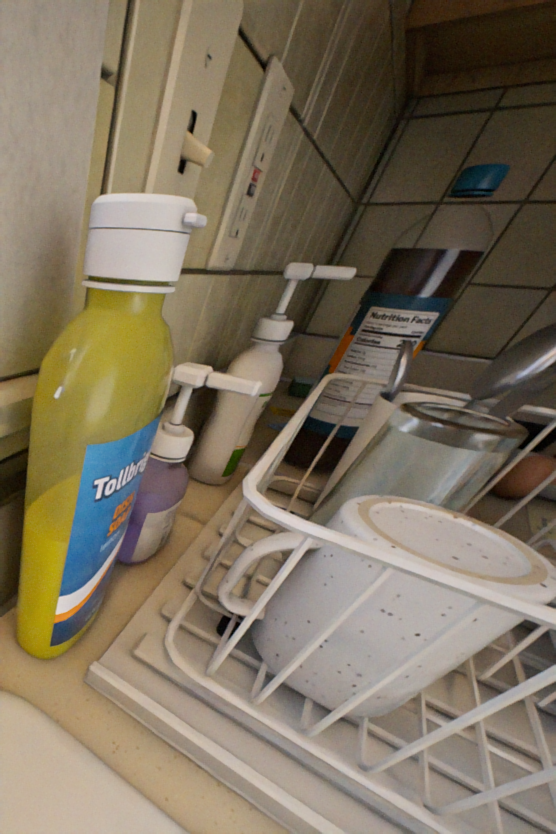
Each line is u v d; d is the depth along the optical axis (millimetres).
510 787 136
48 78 131
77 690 237
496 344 692
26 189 145
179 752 210
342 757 202
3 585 277
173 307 304
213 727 219
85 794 181
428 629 156
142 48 162
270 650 216
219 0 177
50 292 181
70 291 192
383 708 191
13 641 264
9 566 270
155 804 183
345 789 192
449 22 442
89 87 146
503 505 462
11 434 190
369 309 409
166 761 206
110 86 159
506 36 503
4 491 230
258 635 227
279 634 210
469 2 427
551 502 475
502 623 147
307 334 852
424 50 534
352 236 744
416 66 542
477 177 338
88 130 155
